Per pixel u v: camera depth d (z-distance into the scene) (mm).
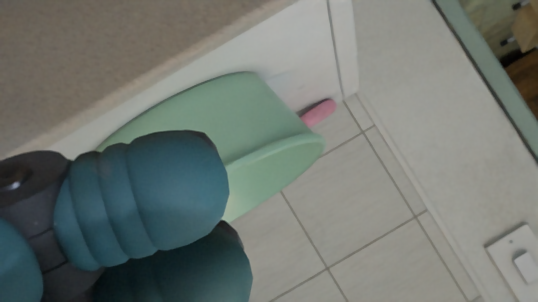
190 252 152
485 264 1833
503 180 1853
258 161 1575
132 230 140
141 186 139
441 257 1833
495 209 1846
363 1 1920
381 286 1832
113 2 1179
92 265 143
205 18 1169
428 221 1844
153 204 139
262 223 1864
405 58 1898
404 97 1888
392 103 1888
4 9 1188
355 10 1918
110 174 140
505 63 7636
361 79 1898
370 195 1858
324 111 1758
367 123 1877
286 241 1856
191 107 1357
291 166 1553
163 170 139
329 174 1869
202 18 1169
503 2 6033
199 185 140
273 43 1389
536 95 7285
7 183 141
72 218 139
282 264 1850
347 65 1667
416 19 1908
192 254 152
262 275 1850
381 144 1870
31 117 1166
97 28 1176
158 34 1170
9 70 1176
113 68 1168
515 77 7315
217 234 156
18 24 1184
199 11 1171
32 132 1163
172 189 139
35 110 1167
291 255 1852
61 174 141
